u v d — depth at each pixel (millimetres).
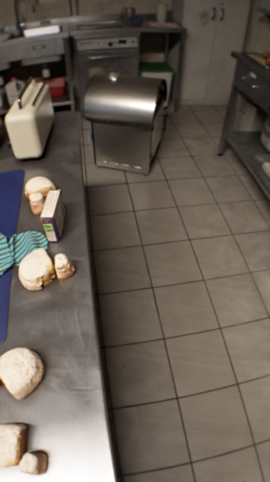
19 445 337
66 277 548
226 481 967
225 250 1736
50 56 2286
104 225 1865
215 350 1350
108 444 371
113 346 1375
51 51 2212
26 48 2143
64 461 353
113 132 1945
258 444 1055
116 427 1134
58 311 508
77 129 908
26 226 637
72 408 404
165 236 1807
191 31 2363
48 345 468
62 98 2710
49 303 518
